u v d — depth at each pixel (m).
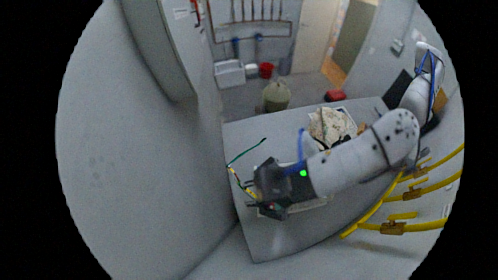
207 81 1.166
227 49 1.662
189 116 0.592
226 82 1.768
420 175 0.098
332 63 2.547
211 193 0.626
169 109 0.389
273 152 0.403
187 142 0.512
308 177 0.157
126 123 0.160
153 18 0.117
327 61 2.574
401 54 0.419
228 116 1.591
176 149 0.399
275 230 0.281
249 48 1.759
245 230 0.281
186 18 0.276
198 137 0.674
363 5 0.709
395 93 0.511
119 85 0.125
